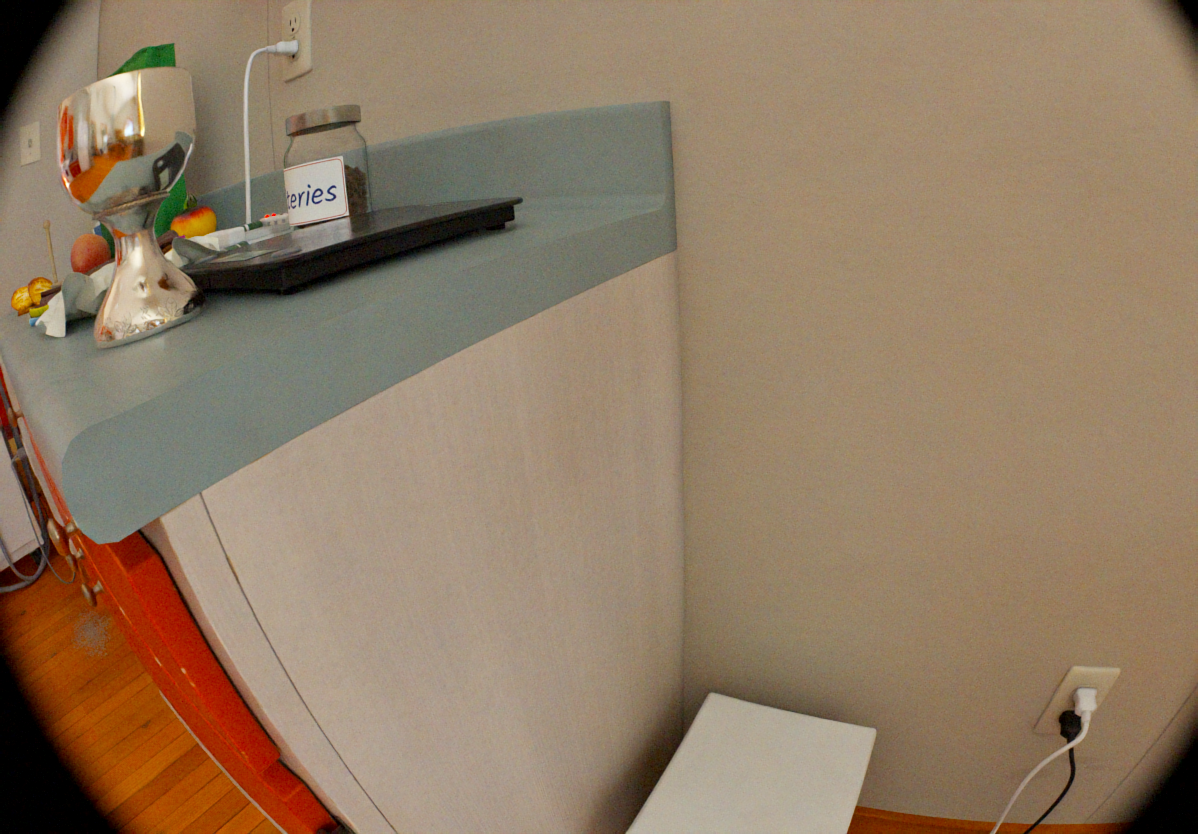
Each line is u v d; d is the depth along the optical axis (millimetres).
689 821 437
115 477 133
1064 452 387
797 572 547
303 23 581
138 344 214
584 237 361
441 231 348
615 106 450
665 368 495
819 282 444
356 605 231
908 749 562
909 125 367
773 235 448
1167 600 360
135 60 592
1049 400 382
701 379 523
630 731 542
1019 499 419
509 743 347
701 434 542
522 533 340
